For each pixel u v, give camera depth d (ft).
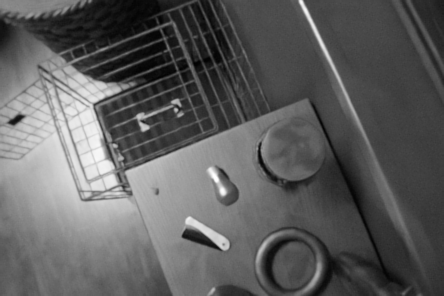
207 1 4.626
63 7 2.718
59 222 4.591
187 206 2.227
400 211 1.589
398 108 1.651
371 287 1.692
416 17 1.548
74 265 4.523
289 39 2.339
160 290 4.494
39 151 4.705
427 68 1.668
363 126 1.637
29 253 4.536
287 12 2.180
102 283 4.498
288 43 2.388
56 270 4.513
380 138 1.631
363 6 1.715
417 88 1.664
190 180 2.248
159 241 2.199
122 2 3.186
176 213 2.221
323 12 1.707
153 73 4.849
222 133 2.286
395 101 1.655
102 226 4.589
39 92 4.807
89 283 4.497
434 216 1.588
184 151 2.270
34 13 2.703
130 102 4.637
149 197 2.232
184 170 2.255
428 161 1.620
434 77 1.644
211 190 2.241
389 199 1.618
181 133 4.591
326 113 2.234
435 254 1.567
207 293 2.162
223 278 2.174
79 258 4.535
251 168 2.260
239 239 2.204
